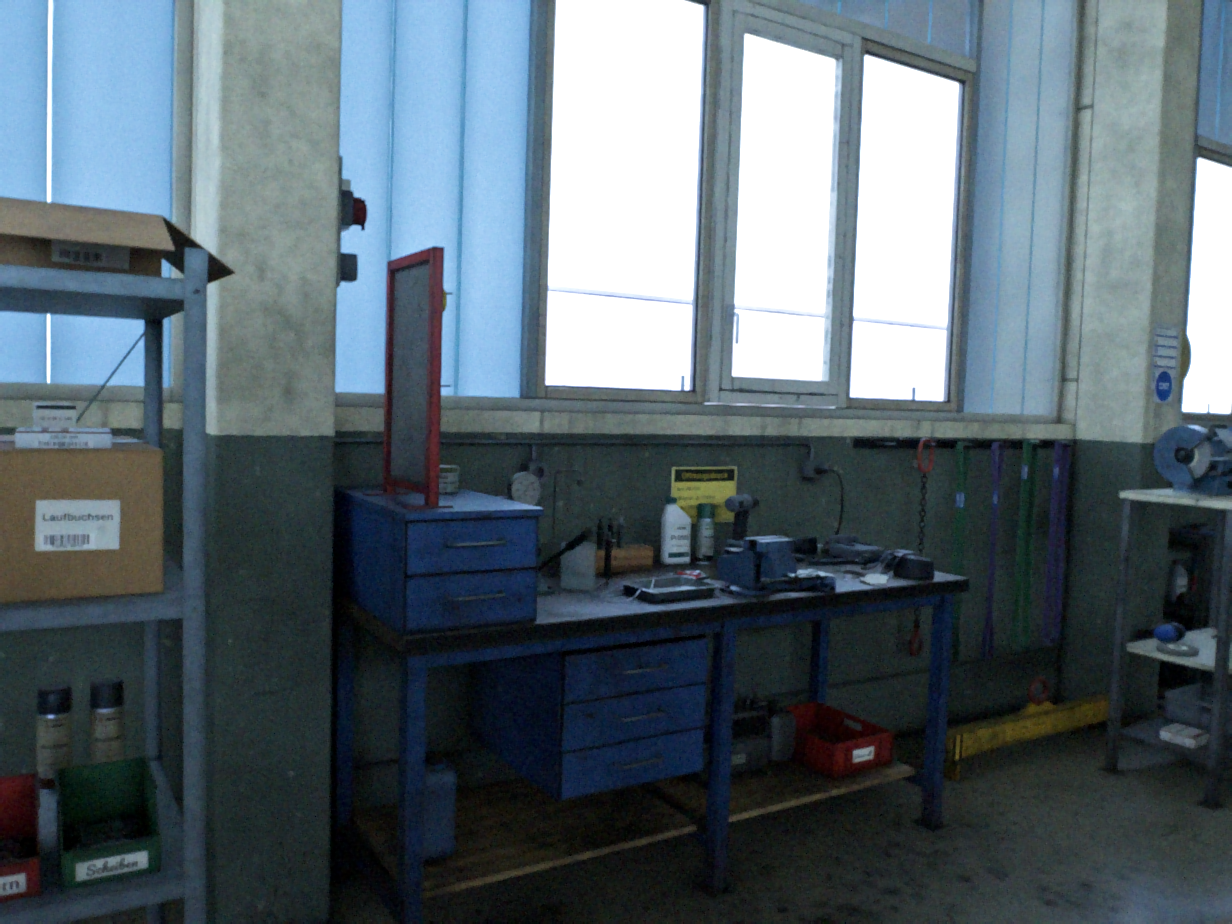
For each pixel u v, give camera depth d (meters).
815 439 3.912
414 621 2.297
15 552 1.504
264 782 2.518
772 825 3.351
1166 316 4.562
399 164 3.046
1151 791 3.742
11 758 2.513
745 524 3.499
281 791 2.543
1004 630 4.639
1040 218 4.723
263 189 2.415
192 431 1.582
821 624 3.830
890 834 3.305
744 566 2.906
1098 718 4.349
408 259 2.470
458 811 2.958
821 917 2.751
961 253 4.395
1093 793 3.710
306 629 2.548
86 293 1.492
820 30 3.849
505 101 3.218
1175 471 3.801
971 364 4.528
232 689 2.460
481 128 3.180
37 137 2.532
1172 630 3.963
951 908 2.819
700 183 3.638
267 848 2.533
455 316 3.180
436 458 2.362
